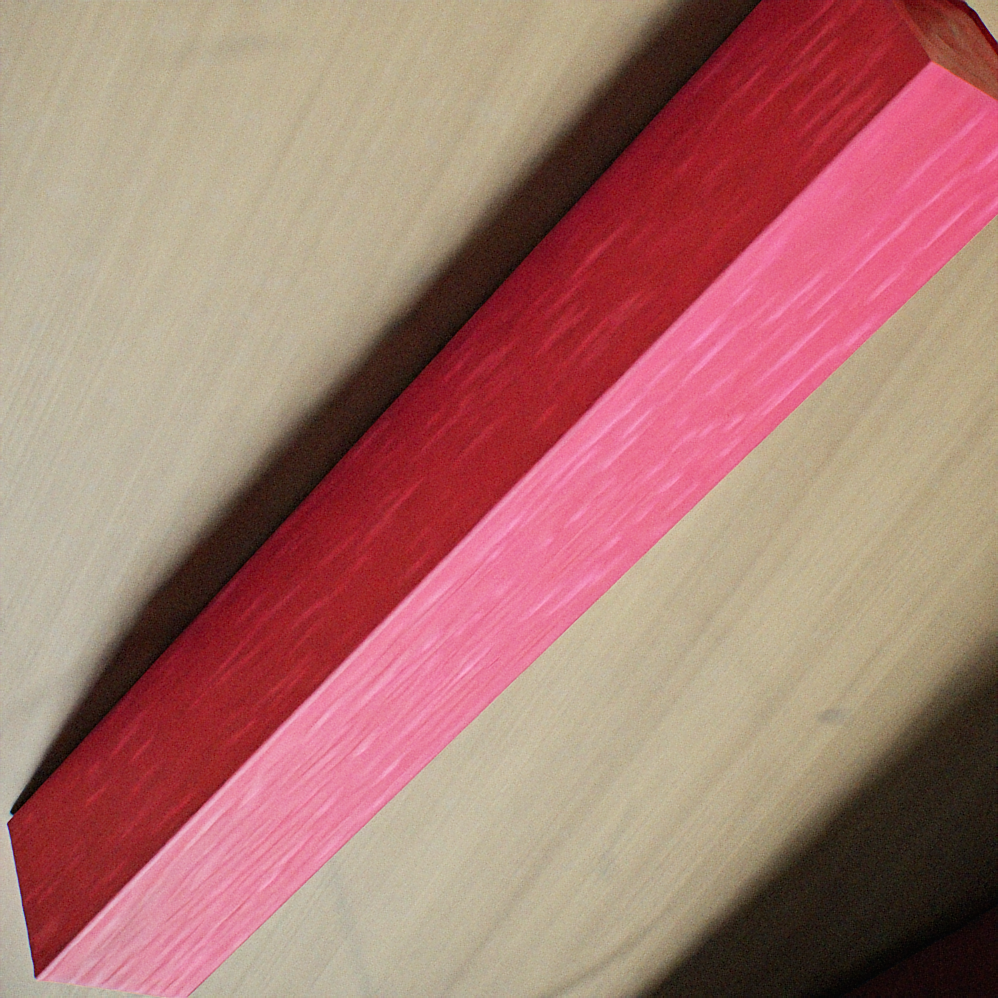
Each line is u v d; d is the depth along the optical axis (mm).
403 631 111
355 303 109
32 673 121
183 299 105
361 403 114
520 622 113
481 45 100
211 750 117
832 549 135
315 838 122
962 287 121
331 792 119
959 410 129
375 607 111
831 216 99
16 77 94
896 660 146
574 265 107
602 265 105
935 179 99
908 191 99
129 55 95
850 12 98
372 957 153
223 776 116
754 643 140
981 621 146
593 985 165
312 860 123
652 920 161
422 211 106
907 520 135
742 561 133
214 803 116
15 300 102
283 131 100
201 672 120
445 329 112
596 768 145
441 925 153
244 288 106
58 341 105
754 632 139
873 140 96
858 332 105
